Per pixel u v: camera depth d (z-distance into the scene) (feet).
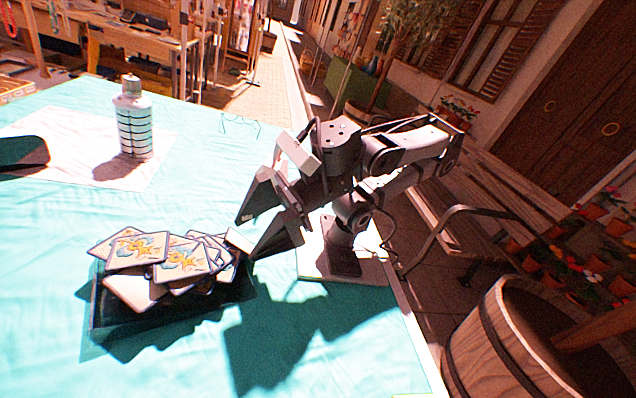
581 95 8.211
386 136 1.560
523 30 10.017
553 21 9.032
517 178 5.328
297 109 14.599
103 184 1.794
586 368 3.303
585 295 5.153
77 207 1.588
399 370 1.426
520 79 9.810
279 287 1.599
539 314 3.867
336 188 1.368
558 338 3.413
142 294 1.132
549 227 4.586
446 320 5.213
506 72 10.256
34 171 1.694
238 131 3.147
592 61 8.090
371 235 2.352
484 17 12.360
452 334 4.533
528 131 9.582
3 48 7.846
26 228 1.385
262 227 1.967
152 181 1.979
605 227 6.310
